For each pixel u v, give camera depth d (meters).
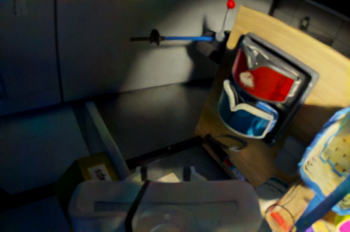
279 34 0.473
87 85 0.839
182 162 0.765
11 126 0.691
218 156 0.716
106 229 0.166
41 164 0.615
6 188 0.515
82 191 0.205
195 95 1.136
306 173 0.385
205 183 0.234
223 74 0.659
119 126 0.833
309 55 0.426
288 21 1.187
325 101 0.419
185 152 0.807
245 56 0.450
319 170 0.397
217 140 0.741
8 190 0.513
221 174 0.760
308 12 1.065
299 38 0.435
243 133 0.529
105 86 0.895
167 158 0.765
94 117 0.432
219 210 0.196
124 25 0.762
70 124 0.779
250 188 0.225
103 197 0.203
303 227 0.277
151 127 0.871
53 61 0.688
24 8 0.517
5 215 0.456
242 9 0.540
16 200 0.459
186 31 0.946
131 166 0.656
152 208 0.178
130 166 0.653
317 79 0.409
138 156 0.682
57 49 0.674
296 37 0.440
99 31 0.721
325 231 0.433
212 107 0.735
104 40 0.756
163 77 1.058
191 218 0.177
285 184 0.531
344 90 0.378
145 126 0.867
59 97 0.794
